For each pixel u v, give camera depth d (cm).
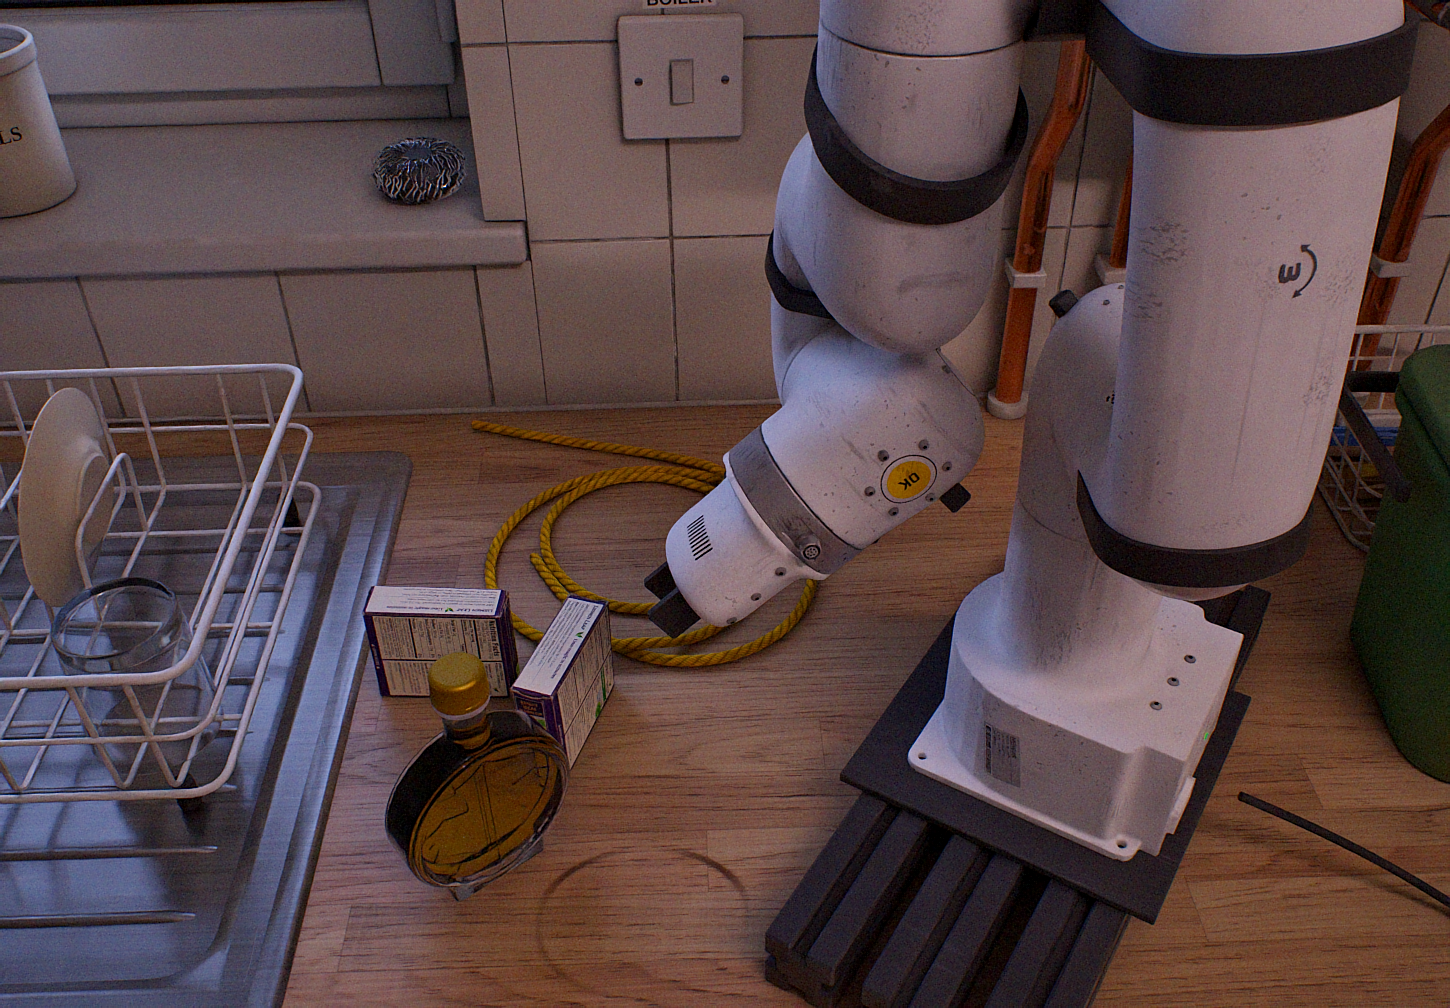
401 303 105.3
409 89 115.4
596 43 93.3
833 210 53.7
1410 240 100.9
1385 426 104.9
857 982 69.8
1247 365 45.2
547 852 76.6
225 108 116.0
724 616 63.3
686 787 80.1
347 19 109.5
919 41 48.0
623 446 106.2
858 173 51.2
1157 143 41.9
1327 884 74.0
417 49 111.1
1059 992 64.7
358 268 103.3
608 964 70.9
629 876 75.2
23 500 81.2
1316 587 93.0
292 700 86.2
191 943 72.7
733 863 75.7
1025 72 95.2
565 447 107.4
